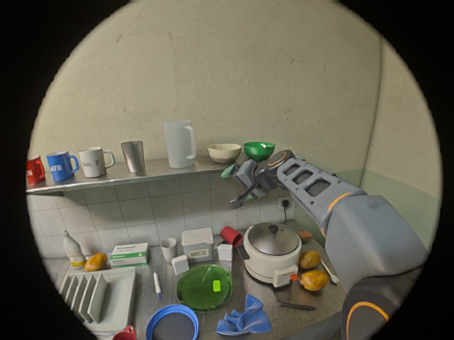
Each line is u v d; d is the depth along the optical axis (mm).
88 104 658
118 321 571
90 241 854
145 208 884
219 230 1066
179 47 685
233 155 712
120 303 642
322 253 914
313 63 872
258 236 769
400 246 128
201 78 755
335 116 1027
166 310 621
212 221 1029
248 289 732
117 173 633
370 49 934
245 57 774
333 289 711
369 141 1186
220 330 554
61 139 666
